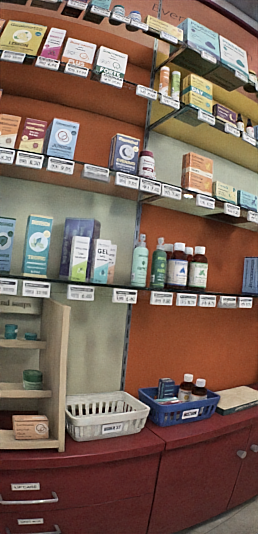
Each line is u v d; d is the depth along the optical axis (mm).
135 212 1134
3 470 625
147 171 890
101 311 1076
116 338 1105
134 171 865
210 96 1012
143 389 1092
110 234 1088
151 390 1105
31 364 956
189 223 1252
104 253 827
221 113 1036
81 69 741
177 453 890
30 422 707
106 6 800
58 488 696
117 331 1106
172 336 1221
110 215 1087
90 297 775
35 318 965
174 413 965
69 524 703
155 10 1169
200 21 1312
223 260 1346
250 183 1437
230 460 1022
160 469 860
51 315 820
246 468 1081
